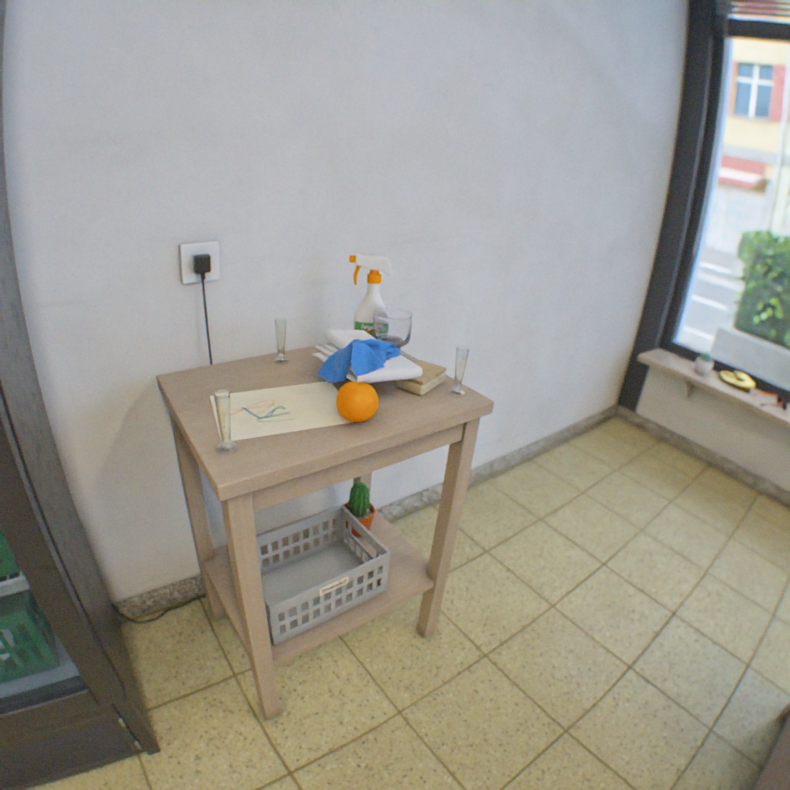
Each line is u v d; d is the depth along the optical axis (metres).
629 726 0.955
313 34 0.864
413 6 0.950
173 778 0.800
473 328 1.538
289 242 1.052
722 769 0.797
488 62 1.139
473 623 1.277
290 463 0.685
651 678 1.079
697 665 1.099
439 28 1.014
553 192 1.505
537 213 1.499
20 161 0.662
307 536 1.239
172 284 0.935
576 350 2.000
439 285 1.375
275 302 1.095
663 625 1.245
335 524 1.291
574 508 1.778
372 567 1.007
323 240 1.100
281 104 0.901
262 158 0.932
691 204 1.946
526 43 1.179
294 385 0.919
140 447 1.033
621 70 1.465
